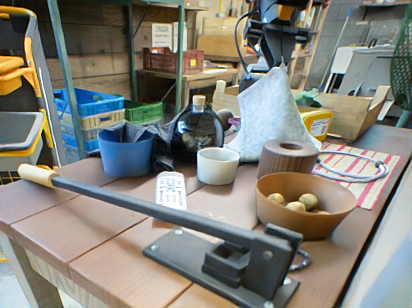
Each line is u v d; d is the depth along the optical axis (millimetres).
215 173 564
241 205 520
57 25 1554
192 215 355
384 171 627
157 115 2408
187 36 3083
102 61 2461
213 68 3012
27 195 530
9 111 1547
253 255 303
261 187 496
